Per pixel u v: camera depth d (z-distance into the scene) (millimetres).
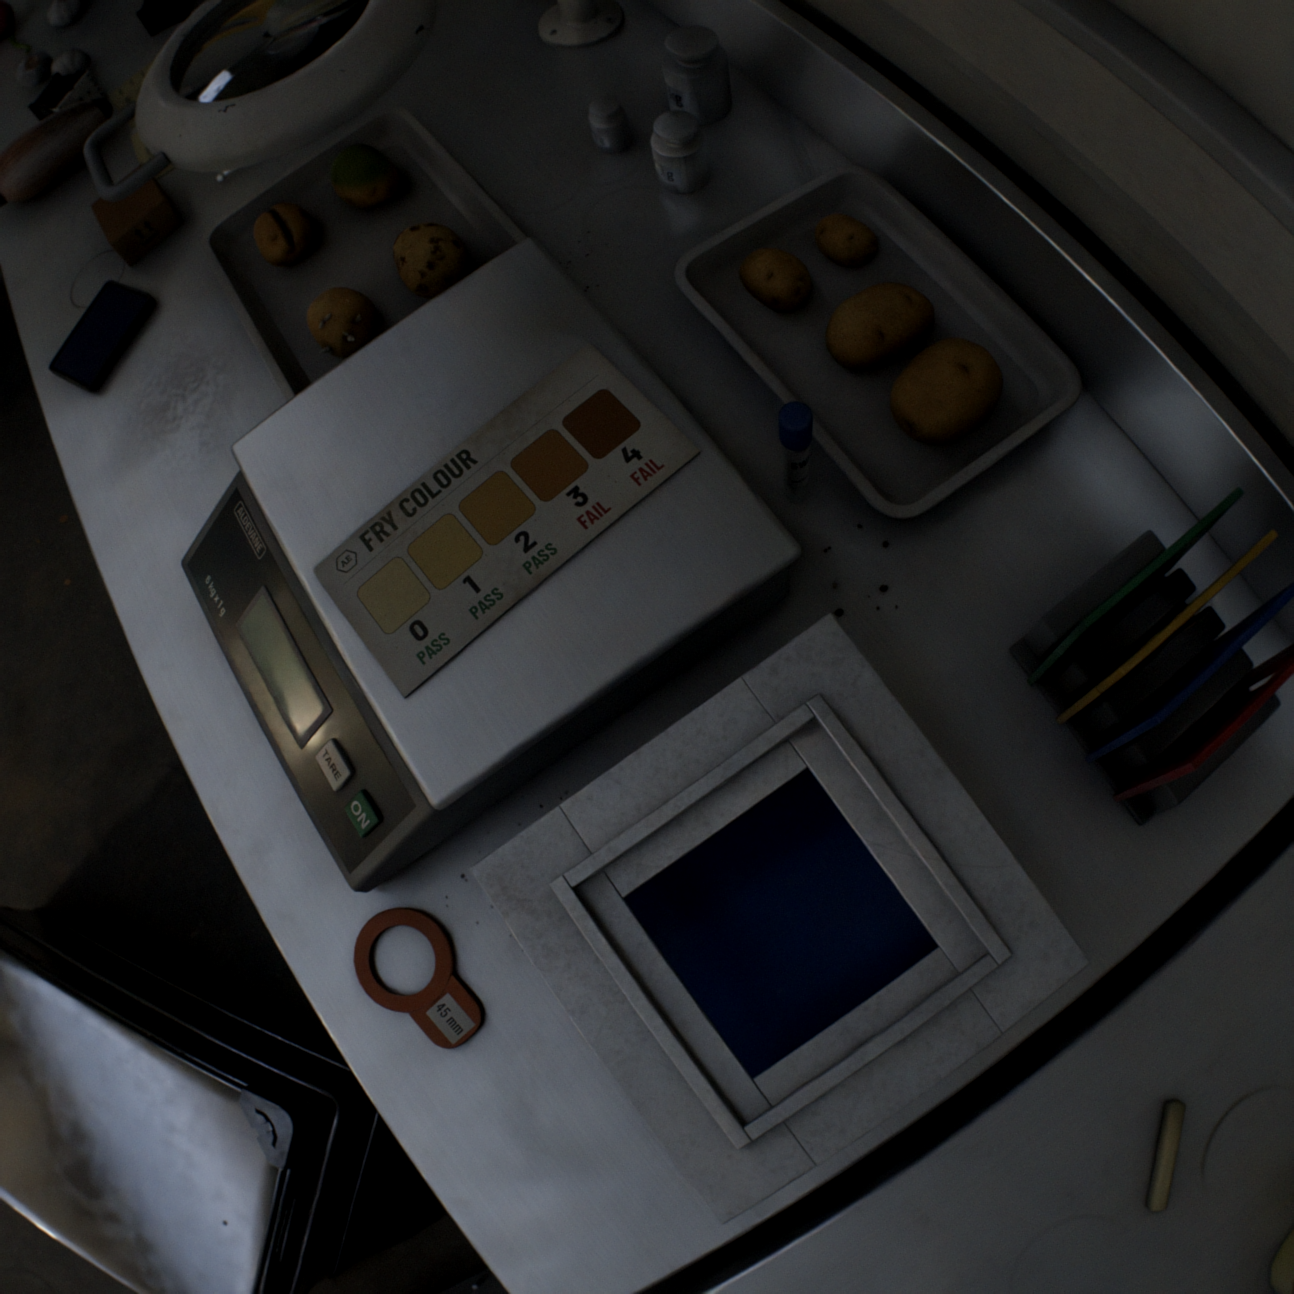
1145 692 542
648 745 480
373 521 572
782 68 691
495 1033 588
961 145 592
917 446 645
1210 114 376
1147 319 545
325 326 680
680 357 685
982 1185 529
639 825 464
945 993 428
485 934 604
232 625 628
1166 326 568
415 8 433
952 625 616
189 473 715
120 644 1703
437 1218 1391
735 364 678
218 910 1556
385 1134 1435
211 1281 1069
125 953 1557
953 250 649
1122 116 422
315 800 596
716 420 669
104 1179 1118
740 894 590
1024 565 620
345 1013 602
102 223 758
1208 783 570
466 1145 572
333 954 612
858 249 659
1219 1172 506
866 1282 522
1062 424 640
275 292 745
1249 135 371
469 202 729
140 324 762
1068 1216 515
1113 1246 505
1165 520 615
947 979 436
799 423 540
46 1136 1142
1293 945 536
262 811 641
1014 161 592
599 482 560
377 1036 596
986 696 603
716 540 546
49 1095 1157
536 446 571
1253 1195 497
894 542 634
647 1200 552
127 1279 1077
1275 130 368
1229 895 565
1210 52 368
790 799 600
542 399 578
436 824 570
